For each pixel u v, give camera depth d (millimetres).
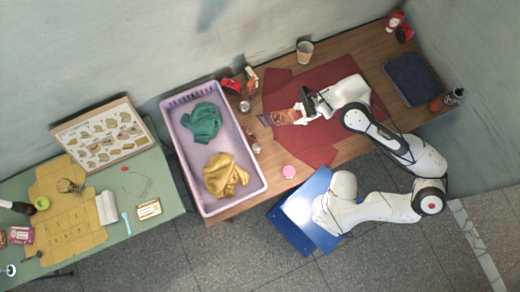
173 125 1622
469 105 1666
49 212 1504
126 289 2064
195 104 1665
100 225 1486
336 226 1066
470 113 1684
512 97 1359
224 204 1482
